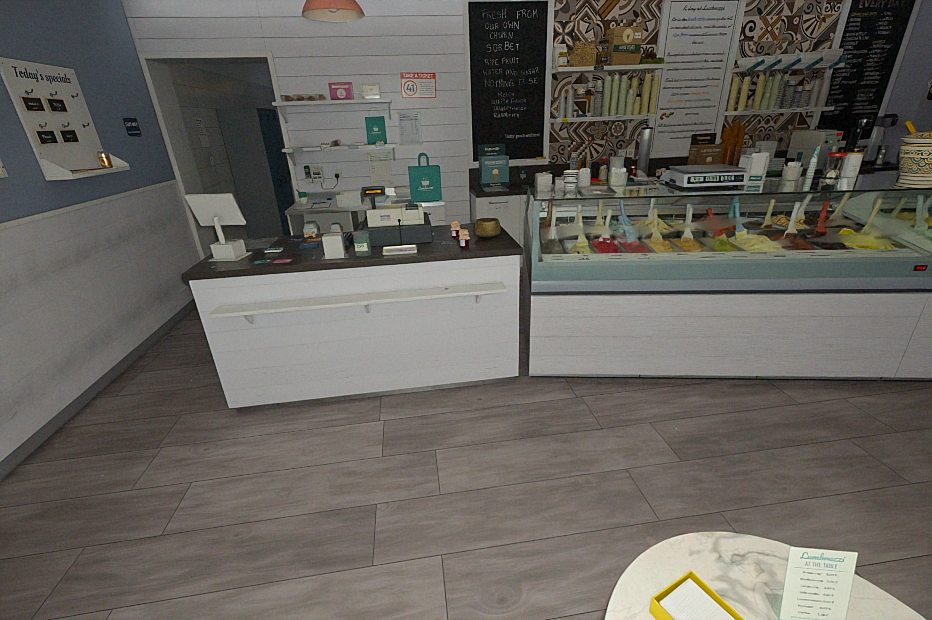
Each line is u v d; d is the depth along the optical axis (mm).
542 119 4568
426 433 2414
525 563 1693
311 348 2506
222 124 5275
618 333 2632
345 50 3946
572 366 2749
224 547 1811
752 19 4489
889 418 2395
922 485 1975
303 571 1699
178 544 1833
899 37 4766
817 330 2530
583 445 2281
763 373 2668
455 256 2385
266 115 5630
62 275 2716
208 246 4581
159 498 2066
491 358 2706
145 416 2662
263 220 5774
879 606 802
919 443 2215
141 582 1688
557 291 2574
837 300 2449
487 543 1778
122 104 3475
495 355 2701
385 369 2629
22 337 2409
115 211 3257
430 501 1983
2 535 1916
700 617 759
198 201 2301
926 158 2297
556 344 2694
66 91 2886
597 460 2179
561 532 1812
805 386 2690
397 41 3975
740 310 2515
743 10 4420
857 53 4768
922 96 4713
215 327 2376
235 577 1689
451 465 2184
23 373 2395
